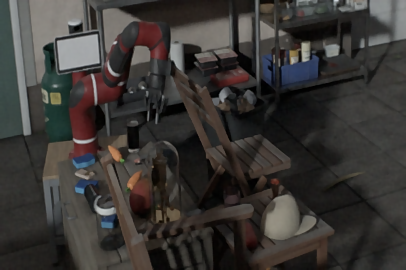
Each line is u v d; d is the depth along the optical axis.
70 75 5.231
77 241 3.400
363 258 3.919
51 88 5.197
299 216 3.225
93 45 3.884
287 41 6.255
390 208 4.349
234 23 6.022
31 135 5.577
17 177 4.978
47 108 5.271
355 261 3.900
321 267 3.276
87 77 3.848
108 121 5.163
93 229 3.126
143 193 3.160
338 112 5.625
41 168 5.077
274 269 3.554
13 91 5.474
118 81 3.454
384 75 6.248
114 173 2.648
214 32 5.974
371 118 5.500
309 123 5.476
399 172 4.729
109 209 2.920
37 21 5.406
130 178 3.415
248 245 3.120
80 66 3.889
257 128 4.359
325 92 5.989
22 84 5.470
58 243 3.975
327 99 5.874
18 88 5.507
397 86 6.018
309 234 3.208
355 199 4.466
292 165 4.901
